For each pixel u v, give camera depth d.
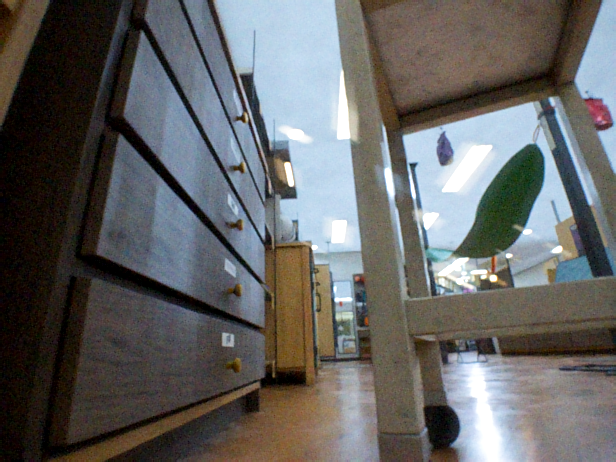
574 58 0.593
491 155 4.412
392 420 0.297
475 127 3.837
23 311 0.256
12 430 0.225
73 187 0.294
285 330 2.004
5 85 0.225
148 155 0.415
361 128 0.408
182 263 0.479
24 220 0.286
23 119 0.328
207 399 0.622
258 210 1.128
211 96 0.663
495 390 1.234
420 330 0.313
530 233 7.576
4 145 0.317
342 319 7.747
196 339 0.513
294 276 2.117
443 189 5.308
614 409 0.734
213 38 0.694
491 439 0.586
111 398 0.297
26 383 0.237
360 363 5.357
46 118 0.326
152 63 0.416
